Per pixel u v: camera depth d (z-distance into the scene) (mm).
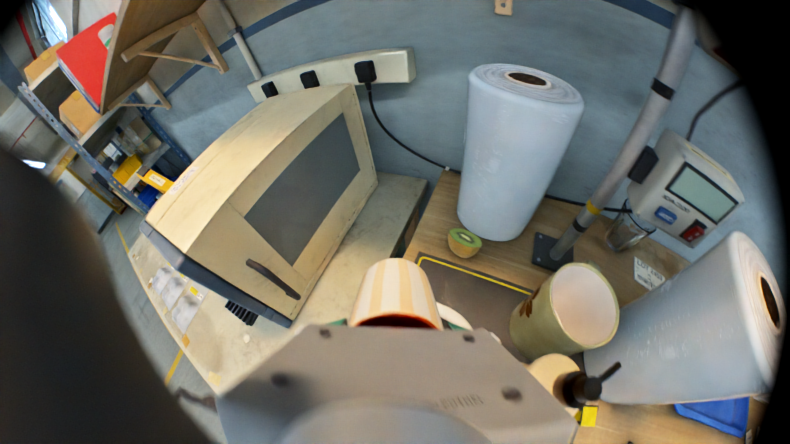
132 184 874
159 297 598
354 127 380
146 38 223
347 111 345
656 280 215
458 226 386
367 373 76
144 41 224
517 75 181
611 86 146
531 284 303
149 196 1462
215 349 449
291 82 404
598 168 265
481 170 259
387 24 256
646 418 137
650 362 106
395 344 102
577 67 163
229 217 238
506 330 282
